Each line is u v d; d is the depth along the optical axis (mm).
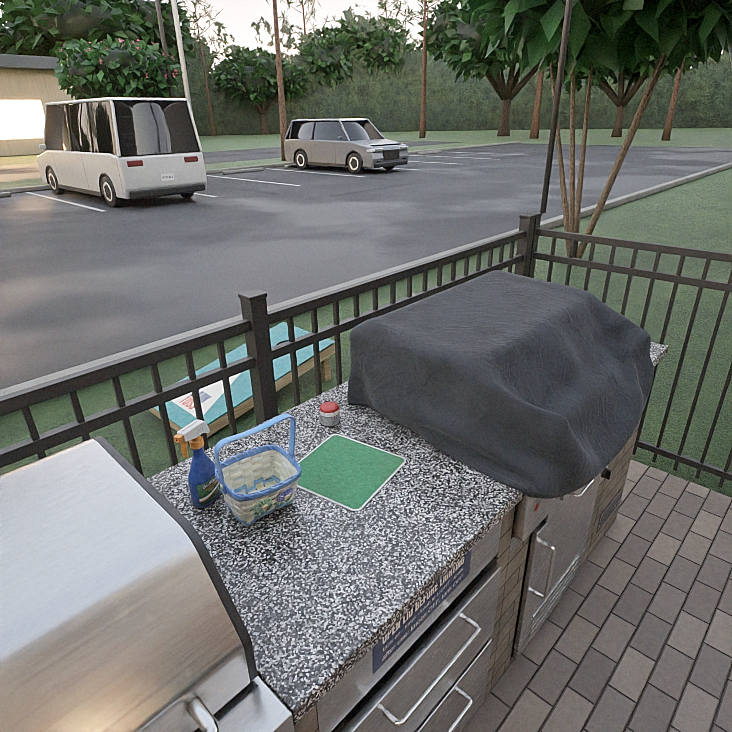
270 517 1262
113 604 752
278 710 845
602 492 2153
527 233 2811
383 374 1575
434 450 1501
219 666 807
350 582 1082
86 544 818
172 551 823
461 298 1823
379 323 1596
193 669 784
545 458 1353
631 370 1740
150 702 740
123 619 753
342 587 1071
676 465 2761
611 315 1841
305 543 1183
